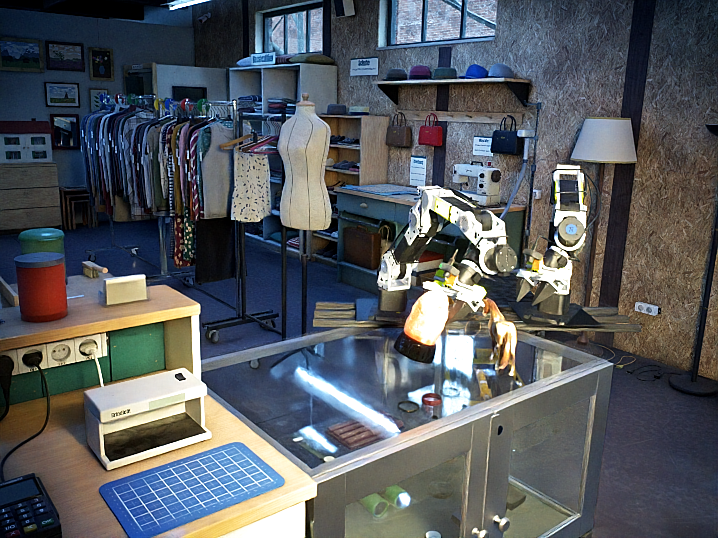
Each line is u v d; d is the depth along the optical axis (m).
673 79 3.892
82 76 8.127
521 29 4.700
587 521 1.810
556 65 4.510
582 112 4.397
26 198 7.604
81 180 8.367
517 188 4.473
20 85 7.720
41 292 1.250
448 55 5.279
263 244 7.305
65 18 7.878
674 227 3.999
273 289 5.626
